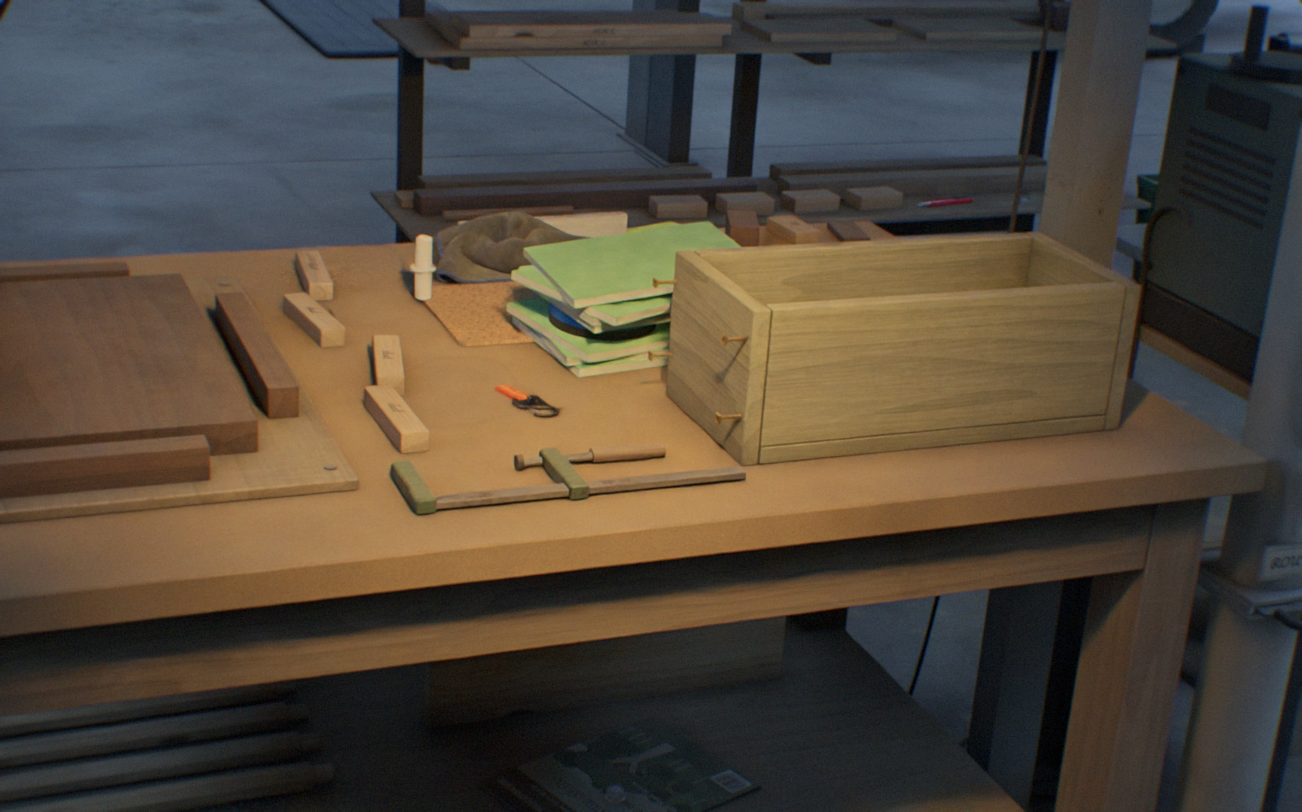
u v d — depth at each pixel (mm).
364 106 6771
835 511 1819
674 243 2214
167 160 5922
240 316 2072
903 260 2091
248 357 1973
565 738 2520
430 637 1749
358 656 1728
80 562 1610
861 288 2084
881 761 2518
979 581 1965
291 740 2414
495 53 4089
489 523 1734
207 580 1605
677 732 2542
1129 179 6509
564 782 2413
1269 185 2335
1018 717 2713
